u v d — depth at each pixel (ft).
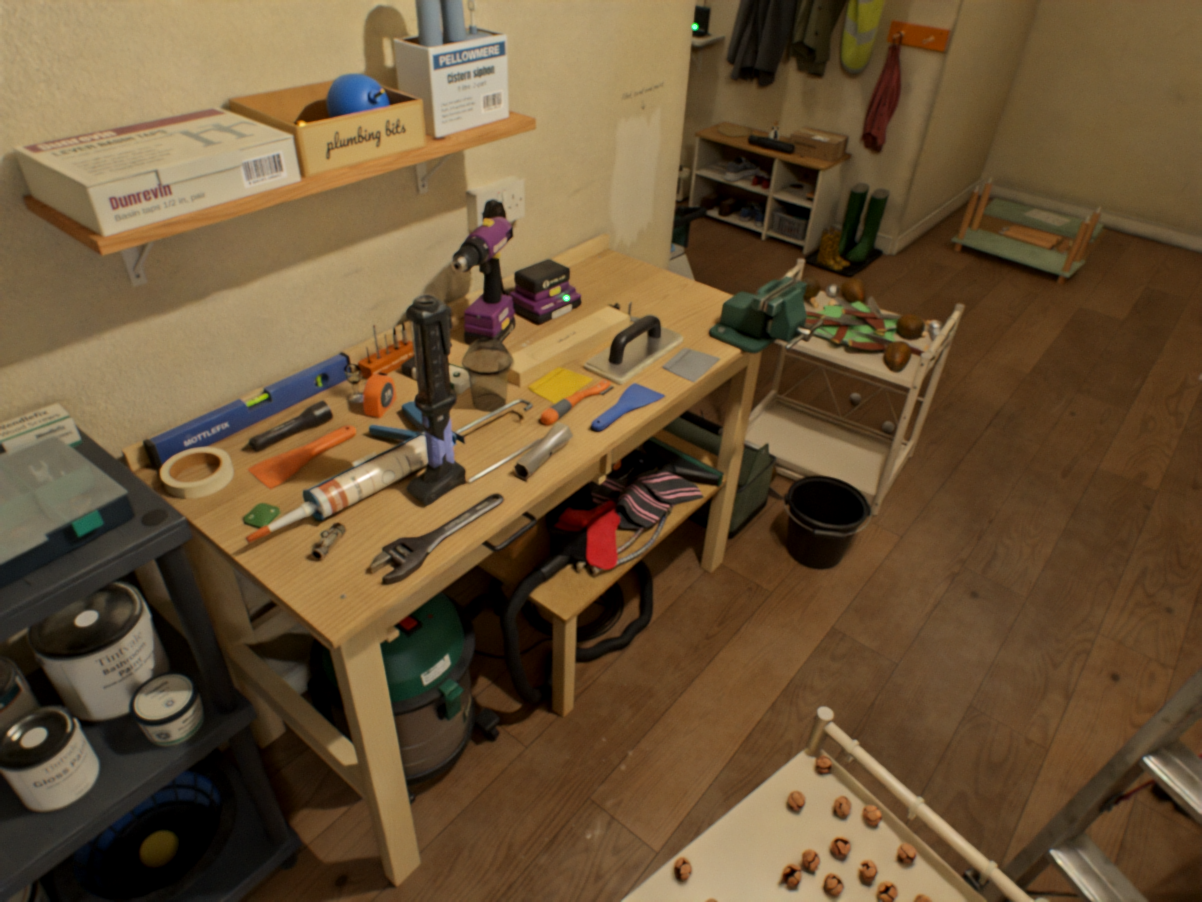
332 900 5.337
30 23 3.457
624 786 6.054
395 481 4.555
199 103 4.116
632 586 7.643
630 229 7.542
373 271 5.412
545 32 5.725
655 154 7.359
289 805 5.828
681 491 6.840
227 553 4.071
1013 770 6.307
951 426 9.972
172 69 3.955
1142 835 5.943
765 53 13.238
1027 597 7.762
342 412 5.052
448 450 4.359
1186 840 5.930
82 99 3.716
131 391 4.460
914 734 6.519
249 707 4.473
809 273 13.262
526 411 5.149
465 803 5.896
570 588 6.003
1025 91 15.268
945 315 12.299
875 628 7.372
